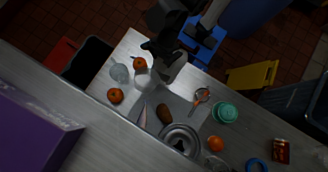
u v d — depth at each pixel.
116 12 1.815
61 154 0.238
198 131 0.798
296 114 1.075
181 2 0.376
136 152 0.274
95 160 0.269
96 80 0.809
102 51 1.338
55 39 1.731
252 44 1.846
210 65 1.780
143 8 1.840
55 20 1.763
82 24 1.773
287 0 1.208
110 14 1.808
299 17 1.932
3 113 0.211
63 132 0.211
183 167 0.275
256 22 1.499
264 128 0.818
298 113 1.061
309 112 0.978
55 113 0.256
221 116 0.746
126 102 0.801
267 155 0.799
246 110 0.827
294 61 1.843
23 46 1.702
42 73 0.286
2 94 0.215
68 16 1.778
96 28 1.775
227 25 1.725
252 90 1.534
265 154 0.799
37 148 0.207
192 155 0.672
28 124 0.211
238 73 1.560
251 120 0.821
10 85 0.265
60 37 1.738
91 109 0.281
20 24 1.735
